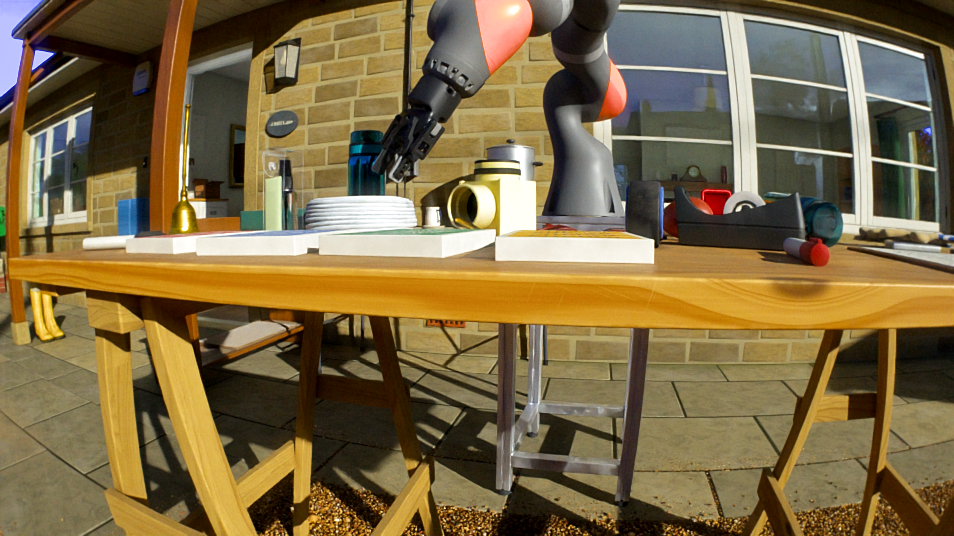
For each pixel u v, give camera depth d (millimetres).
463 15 696
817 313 225
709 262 326
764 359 2394
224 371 2348
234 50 3170
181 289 325
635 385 1190
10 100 3484
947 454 1012
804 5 2070
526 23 725
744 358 2423
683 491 1264
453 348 2818
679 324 246
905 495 575
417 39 2667
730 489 1228
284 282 300
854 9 1966
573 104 1303
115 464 454
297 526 1028
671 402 1984
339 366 2552
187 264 322
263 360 2588
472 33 698
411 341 2875
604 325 256
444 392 2203
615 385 2250
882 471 687
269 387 2164
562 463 1263
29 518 776
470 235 411
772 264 315
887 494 646
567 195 1313
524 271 271
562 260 322
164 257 379
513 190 698
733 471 1331
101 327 389
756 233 469
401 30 2684
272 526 1094
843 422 1516
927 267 302
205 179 4484
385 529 708
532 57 2525
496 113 2613
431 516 949
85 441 1324
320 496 1283
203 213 4201
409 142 720
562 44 1115
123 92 3331
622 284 251
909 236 567
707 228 500
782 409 1761
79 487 1027
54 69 3146
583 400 2078
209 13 2799
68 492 979
